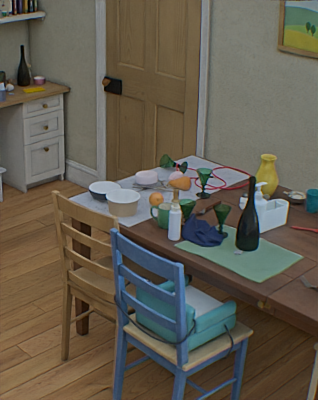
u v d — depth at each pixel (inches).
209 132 166.93
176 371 105.40
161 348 108.02
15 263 169.84
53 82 208.13
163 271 98.68
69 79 201.96
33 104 198.11
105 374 130.50
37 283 161.22
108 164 199.69
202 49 160.26
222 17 153.28
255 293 100.19
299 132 146.62
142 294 110.76
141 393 125.11
